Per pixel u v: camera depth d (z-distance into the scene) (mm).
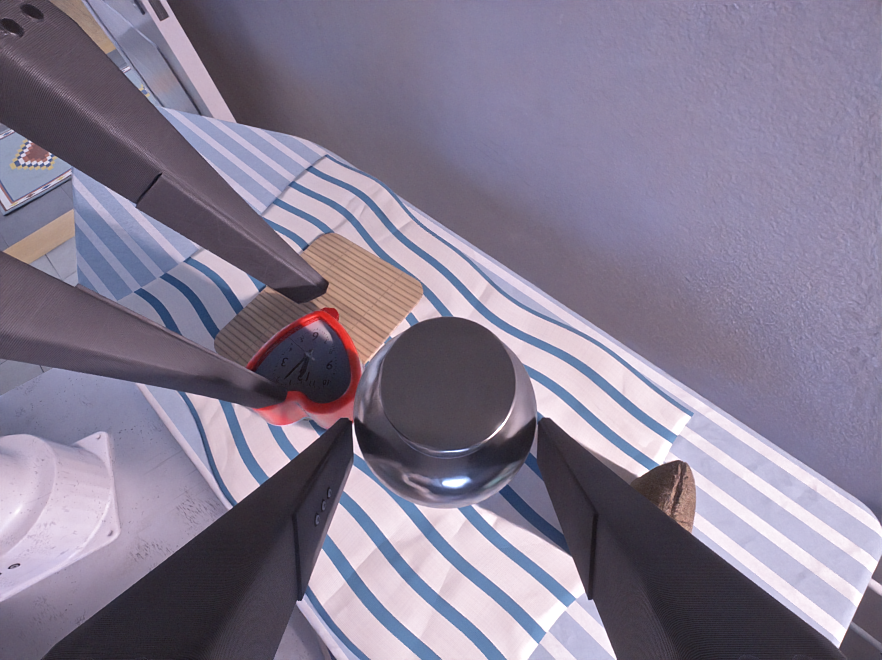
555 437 151
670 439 398
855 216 344
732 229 429
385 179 945
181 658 66
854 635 788
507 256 784
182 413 455
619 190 498
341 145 996
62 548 432
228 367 135
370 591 361
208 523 455
